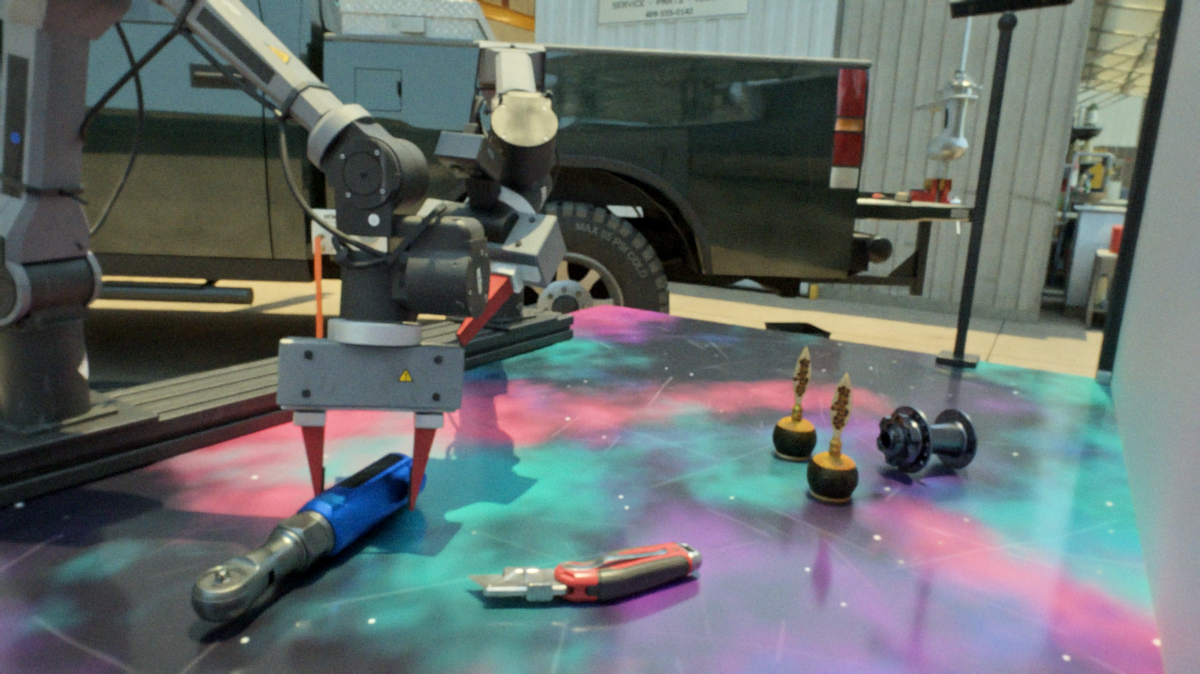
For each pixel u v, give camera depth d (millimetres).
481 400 932
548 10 7293
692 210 2970
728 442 821
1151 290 839
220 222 2936
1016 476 759
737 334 1383
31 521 584
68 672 418
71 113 619
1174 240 728
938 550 599
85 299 680
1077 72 5308
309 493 653
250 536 575
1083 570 577
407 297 561
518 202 678
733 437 838
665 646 463
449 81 2870
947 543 611
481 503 648
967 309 1211
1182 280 641
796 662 453
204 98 2831
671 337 1334
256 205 2922
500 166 647
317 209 3013
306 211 542
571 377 1051
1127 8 7203
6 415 649
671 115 2925
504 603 501
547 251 655
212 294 3012
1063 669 457
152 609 479
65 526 579
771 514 650
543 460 749
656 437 827
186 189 2897
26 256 615
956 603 524
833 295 6409
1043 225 5559
